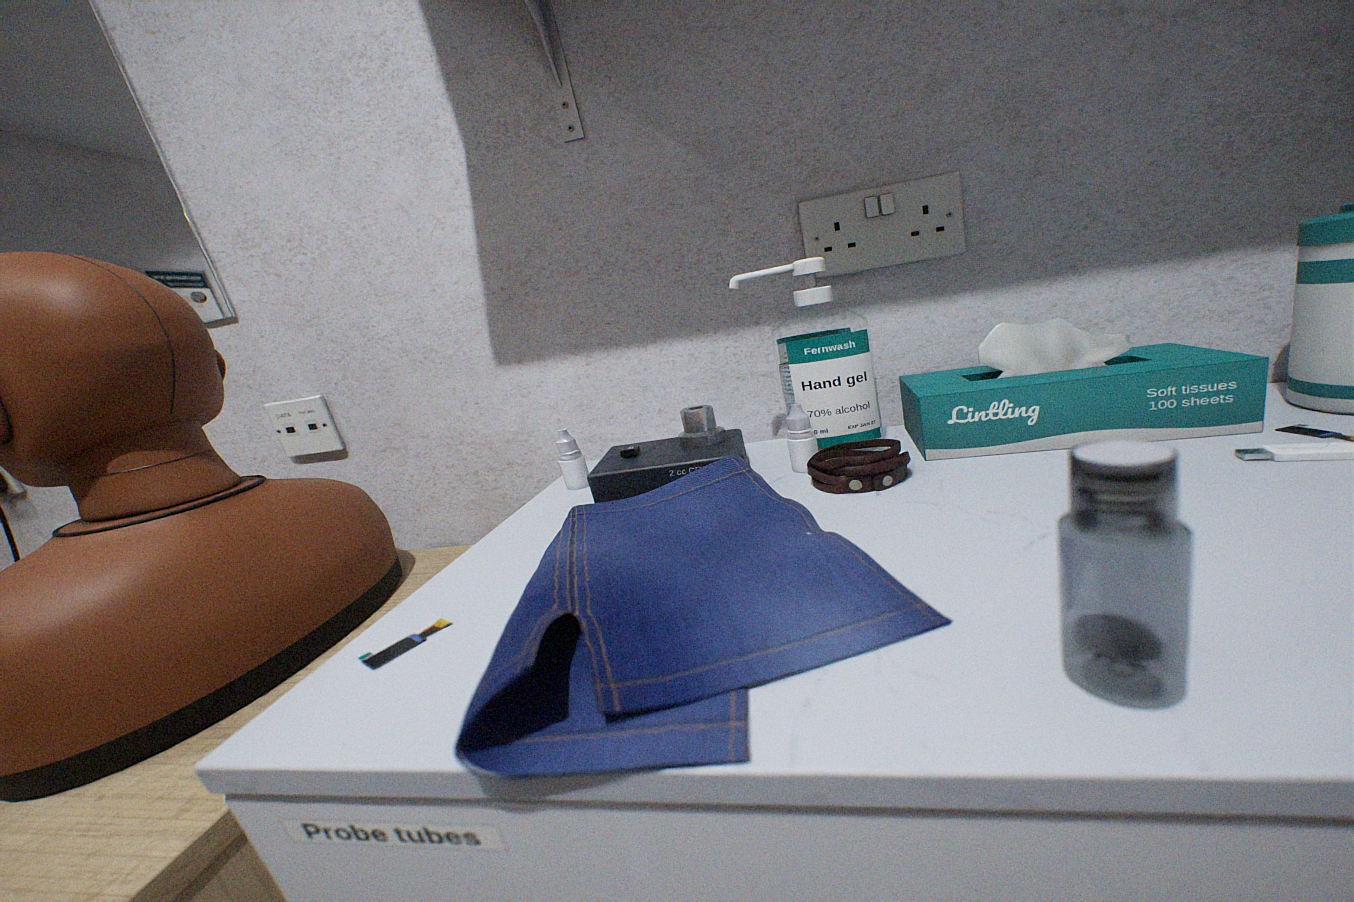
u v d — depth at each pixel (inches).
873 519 13.96
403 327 25.32
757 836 7.51
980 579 10.51
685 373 23.91
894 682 8.20
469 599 13.23
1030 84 18.74
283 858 9.46
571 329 24.08
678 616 10.53
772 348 22.97
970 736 7.03
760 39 19.55
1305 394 16.48
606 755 7.59
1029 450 16.87
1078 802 6.40
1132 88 18.34
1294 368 16.79
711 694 8.35
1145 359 17.21
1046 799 6.46
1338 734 6.25
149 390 16.80
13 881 11.91
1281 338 19.96
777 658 9.02
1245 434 15.49
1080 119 18.83
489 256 23.62
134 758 15.01
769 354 23.07
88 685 14.18
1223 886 6.55
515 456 26.57
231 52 22.58
